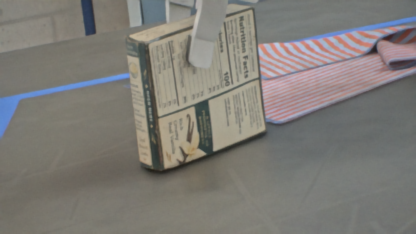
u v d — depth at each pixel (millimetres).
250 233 571
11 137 910
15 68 1284
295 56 1027
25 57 1359
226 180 674
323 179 640
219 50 732
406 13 1170
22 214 681
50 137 883
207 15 688
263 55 1054
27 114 995
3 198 726
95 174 744
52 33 2171
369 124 744
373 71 904
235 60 743
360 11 1241
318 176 648
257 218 592
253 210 607
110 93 1023
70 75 1165
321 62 976
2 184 762
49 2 2158
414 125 721
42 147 853
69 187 723
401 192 592
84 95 1037
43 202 699
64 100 1030
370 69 914
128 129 861
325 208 588
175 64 708
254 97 758
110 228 621
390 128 725
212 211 618
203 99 725
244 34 745
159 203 652
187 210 628
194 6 1742
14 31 2161
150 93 702
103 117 923
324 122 772
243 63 748
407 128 717
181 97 713
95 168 760
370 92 837
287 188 636
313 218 576
